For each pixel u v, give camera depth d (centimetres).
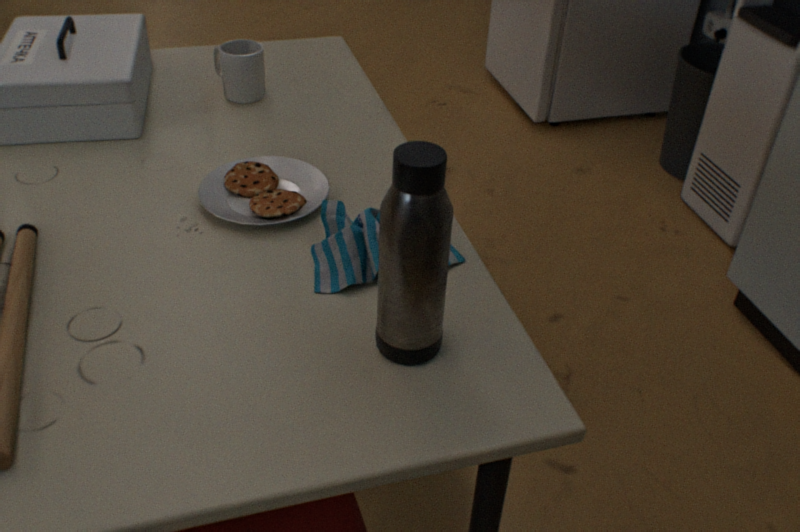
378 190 126.0
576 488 171.2
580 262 237.8
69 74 130.5
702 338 212.3
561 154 291.6
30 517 75.8
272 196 120.0
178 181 125.8
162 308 101.0
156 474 80.4
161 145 135.0
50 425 84.9
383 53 362.0
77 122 132.4
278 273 107.8
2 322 94.2
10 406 83.5
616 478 173.8
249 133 139.7
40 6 393.1
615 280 231.3
